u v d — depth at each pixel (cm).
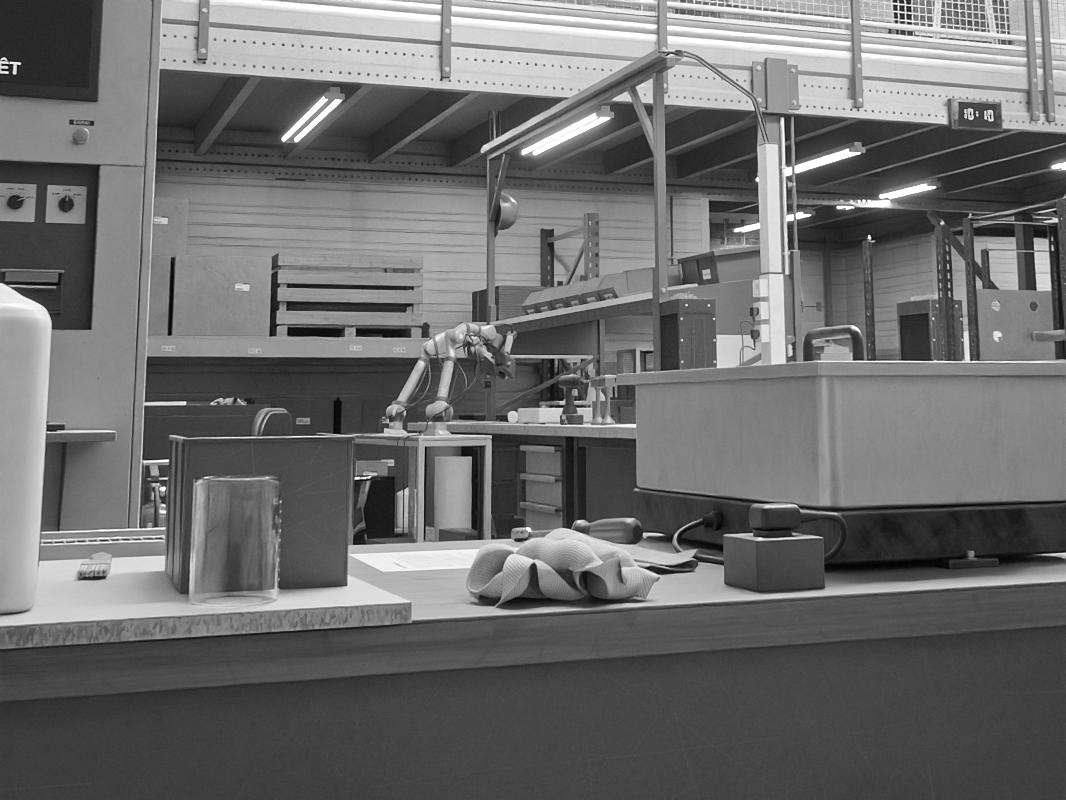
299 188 1135.3
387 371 1136.5
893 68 930.1
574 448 609.6
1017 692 141.9
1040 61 971.8
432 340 744.9
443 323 1053.3
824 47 914.3
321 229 1135.9
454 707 122.7
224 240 1108.4
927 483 157.0
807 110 902.7
